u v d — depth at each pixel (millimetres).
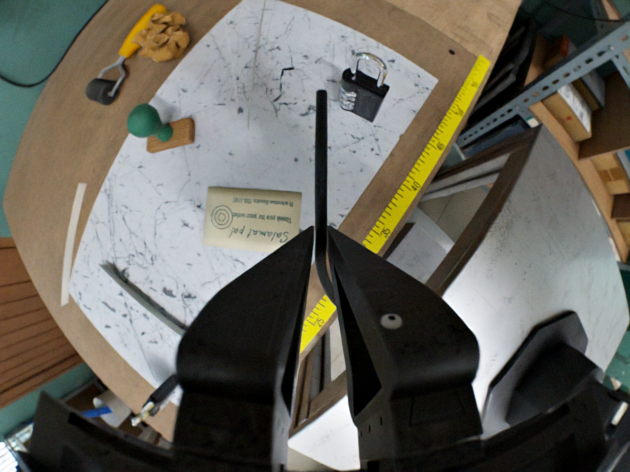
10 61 120
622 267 409
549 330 194
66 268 232
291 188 224
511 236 204
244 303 54
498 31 205
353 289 66
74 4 172
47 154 242
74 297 243
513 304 205
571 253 199
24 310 427
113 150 233
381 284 63
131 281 235
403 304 54
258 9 219
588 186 406
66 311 246
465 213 993
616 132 254
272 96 222
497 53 207
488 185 886
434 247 759
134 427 956
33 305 471
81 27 234
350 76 168
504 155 264
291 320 55
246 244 227
